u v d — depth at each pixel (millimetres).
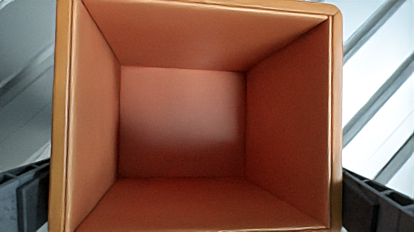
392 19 216
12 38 170
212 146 182
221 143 183
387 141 213
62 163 81
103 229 86
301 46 115
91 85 102
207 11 92
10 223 75
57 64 81
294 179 118
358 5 211
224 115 183
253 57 149
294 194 117
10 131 169
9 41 170
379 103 216
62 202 80
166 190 141
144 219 96
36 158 177
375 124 211
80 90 88
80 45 87
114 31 113
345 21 209
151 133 175
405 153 220
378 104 216
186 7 89
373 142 211
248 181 170
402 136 215
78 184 88
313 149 104
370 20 226
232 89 185
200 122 181
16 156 169
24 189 77
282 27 105
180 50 139
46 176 87
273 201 123
